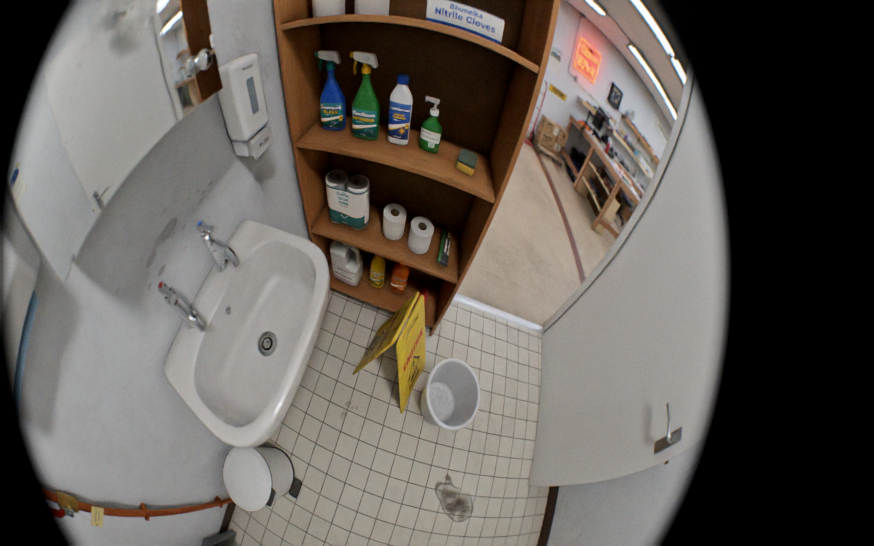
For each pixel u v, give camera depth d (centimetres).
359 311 144.5
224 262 55.9
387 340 80.9
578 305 93.6
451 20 36.2
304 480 93.1
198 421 55.8
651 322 30.1
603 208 174.9
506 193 217.6
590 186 211.4
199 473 54.2
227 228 60.2
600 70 142.5
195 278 50.8
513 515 73.9
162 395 40.1
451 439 104.3
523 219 197.0
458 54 54.1
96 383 17.8
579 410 66.7
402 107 63.4
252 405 50.5
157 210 34.0
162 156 31.4
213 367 49.3
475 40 34.4
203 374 44.7
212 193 50.6
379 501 88.8
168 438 40.8
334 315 142.7
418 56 60.1
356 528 80.8
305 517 82.3
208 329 47.8
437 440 104.7
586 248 183.6
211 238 48.8
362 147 72.0
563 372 92.5
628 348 43.0
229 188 56.7
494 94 57.8
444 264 95.4
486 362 126.0
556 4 16.4
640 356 33.6
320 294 52.9
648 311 33.1
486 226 69.2
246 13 35.5
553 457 71.9
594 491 39.1
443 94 66.5
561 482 56.3
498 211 199.7
